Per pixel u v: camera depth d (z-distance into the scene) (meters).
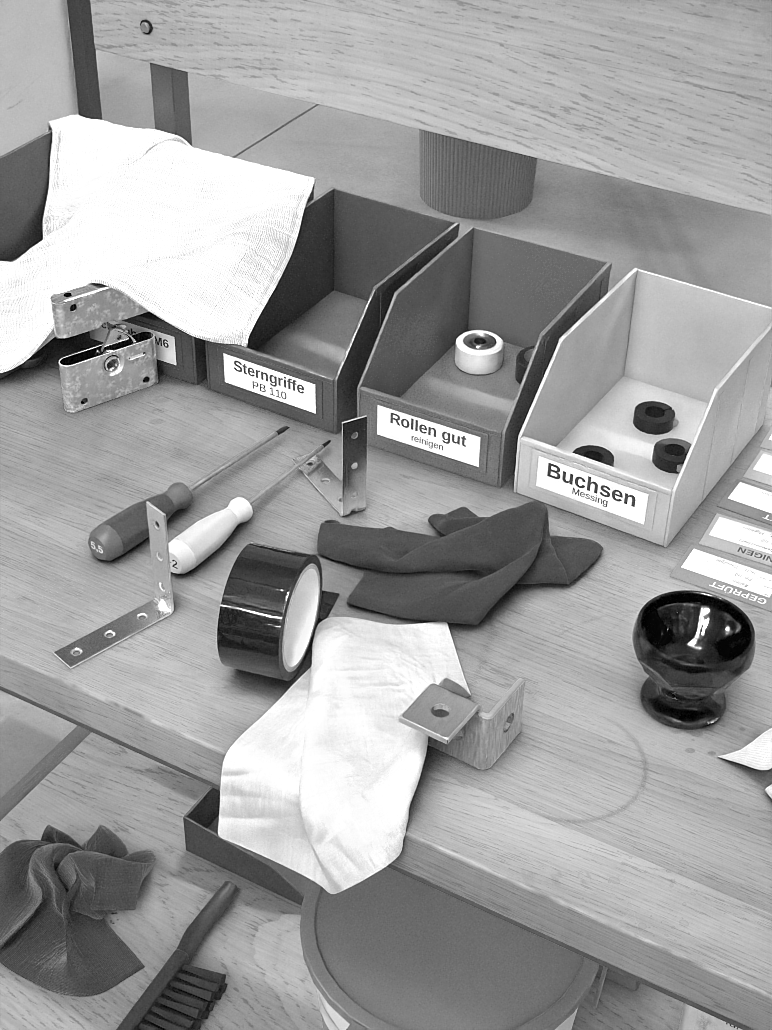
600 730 1.172
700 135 1.411
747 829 1.097
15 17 3.456
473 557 1.290
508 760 1.146
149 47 1.674
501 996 1.458
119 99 4.308
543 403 1.395
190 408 1.512
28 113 3.592
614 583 1.311
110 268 1.545
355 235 1.637
